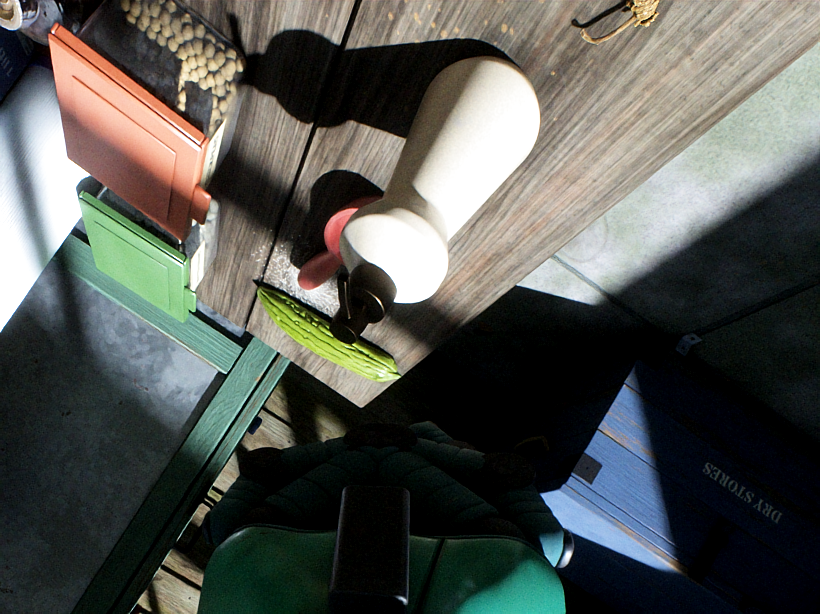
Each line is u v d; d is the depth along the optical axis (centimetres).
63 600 83.5
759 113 98.4
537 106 32.6
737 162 106.4
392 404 210.6
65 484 84.1
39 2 41.0
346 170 46.0
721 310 134.0
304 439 206.5
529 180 38.2
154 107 39.4
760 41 26.2
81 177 56.4
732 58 27.2
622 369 148.9
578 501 142.2
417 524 15.8
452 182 32.4
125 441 85.2
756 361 140.6
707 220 118.2
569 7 29.0
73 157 49.5
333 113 42.0
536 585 13.0
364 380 74.9
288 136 46.3
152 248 56.1
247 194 55.3
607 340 160.8
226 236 63.5
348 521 11.8
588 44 29.9
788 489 148.4
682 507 145.1
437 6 32.2
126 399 85.4
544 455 159.8
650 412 145.0
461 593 12.7
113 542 84.5
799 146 99.3
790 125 97.5
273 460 17.7
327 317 66.5
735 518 146.5
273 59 40.9
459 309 53.0
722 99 28.8
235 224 60.6
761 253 118.1
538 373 189.2
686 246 125.3
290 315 65.8
